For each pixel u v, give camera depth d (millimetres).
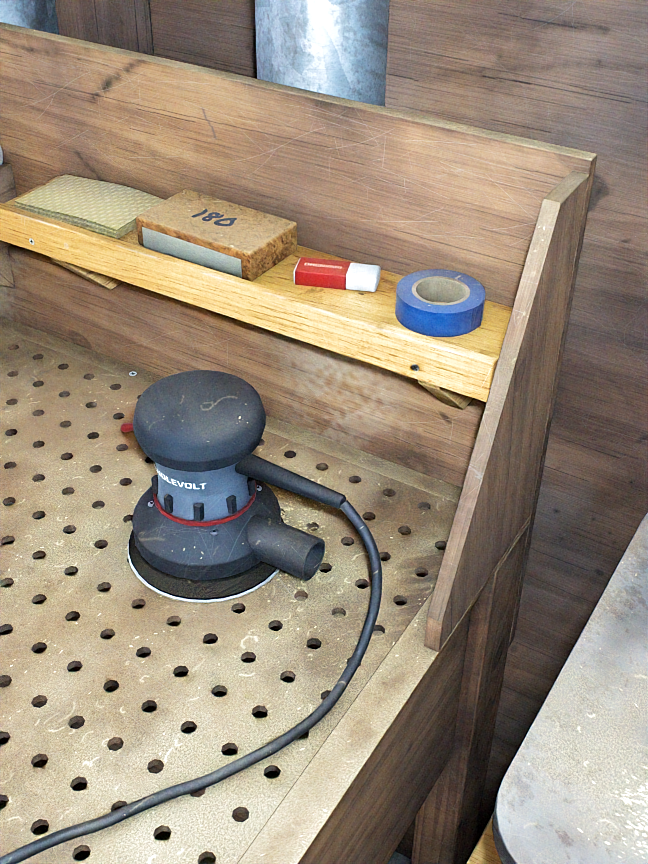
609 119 824
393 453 900
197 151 840
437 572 801
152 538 771
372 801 770
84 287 998
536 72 835
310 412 927
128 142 873
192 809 638
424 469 891
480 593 789
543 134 859
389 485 881
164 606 770
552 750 597
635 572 711
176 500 757
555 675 1181
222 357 949
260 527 769
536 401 750
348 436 918
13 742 675
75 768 660
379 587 711
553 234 653
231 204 833
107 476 887
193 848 618
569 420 992
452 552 709
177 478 741
